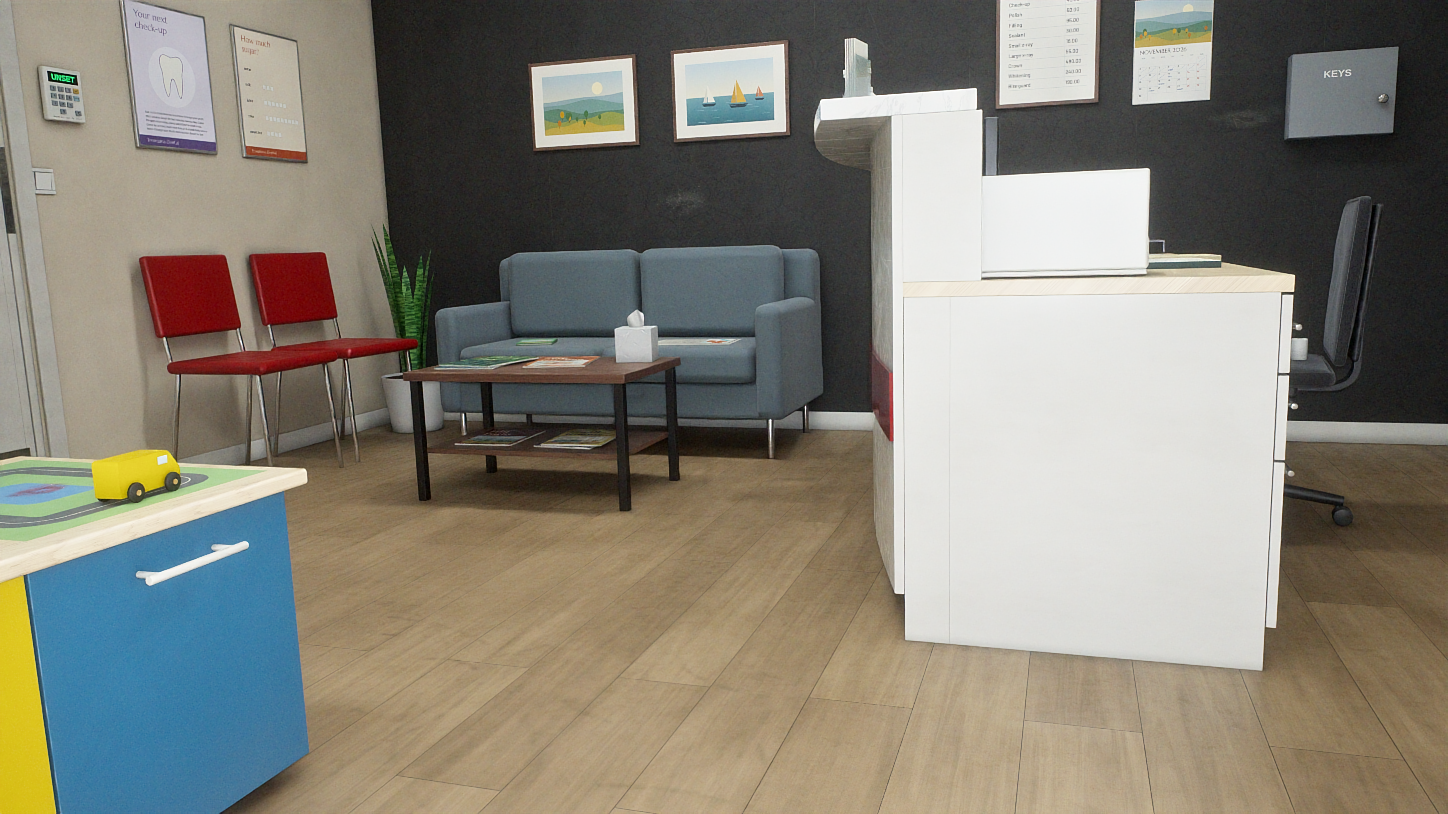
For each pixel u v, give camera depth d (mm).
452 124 5015
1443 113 3790
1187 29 3993
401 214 5177
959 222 2019
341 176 4866
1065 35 4115
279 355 3945
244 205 4298
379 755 1749
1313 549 2713
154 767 1402
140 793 1381
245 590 1552
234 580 1531
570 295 4612
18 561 1183
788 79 4475
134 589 1367
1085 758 1666
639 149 4746
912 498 2131
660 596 2504
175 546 1428
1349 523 2903
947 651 2116
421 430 3516
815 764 1674
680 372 4047
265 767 1598
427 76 5016
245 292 4312
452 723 1860
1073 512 2037
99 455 3675
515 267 4673
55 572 1259
